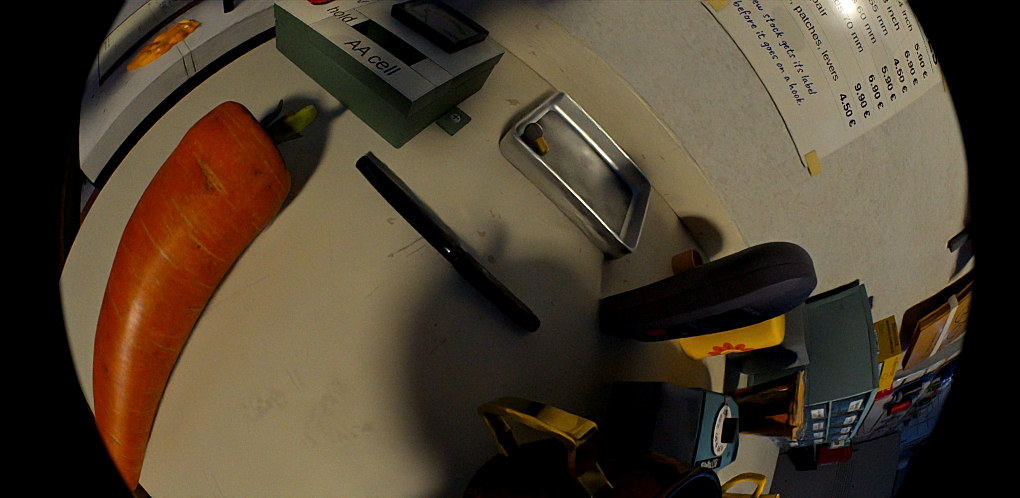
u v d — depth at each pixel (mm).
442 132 180
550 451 90
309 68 131
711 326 145
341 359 109
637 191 266
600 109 266
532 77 259
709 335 212
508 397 94
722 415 171
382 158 152
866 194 148
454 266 147
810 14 90
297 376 94
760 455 306
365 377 111
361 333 118
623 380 187
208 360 69
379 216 141
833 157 163
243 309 89
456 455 117
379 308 127
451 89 155
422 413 118
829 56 103
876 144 109
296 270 110
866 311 173
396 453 104
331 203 129
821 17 83
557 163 221
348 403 102
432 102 147
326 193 129
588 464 60
